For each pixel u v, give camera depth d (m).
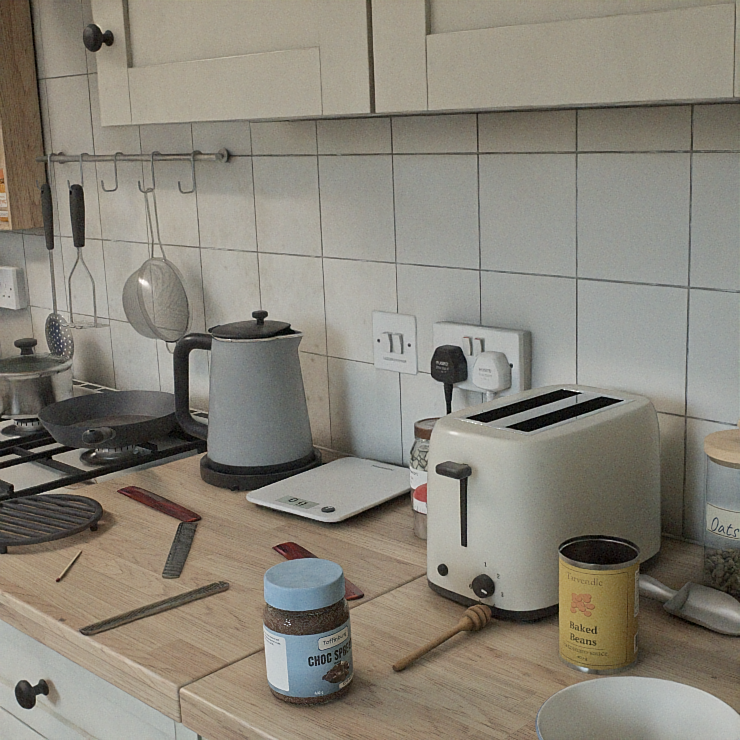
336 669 0.988
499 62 0.999
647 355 1.322
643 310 1.315
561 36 0.949
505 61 0.994
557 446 1.112
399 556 1.323
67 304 2.241
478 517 1.133
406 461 1.642
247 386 1.571
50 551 1.382
